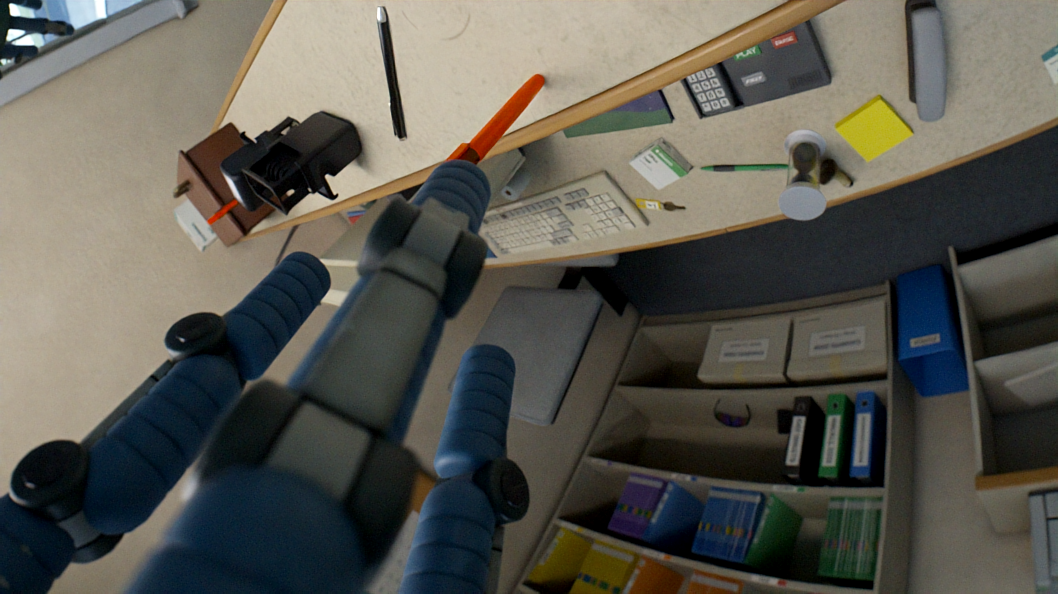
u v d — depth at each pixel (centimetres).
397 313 5.2
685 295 195.0
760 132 62.9
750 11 23.4
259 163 42.7
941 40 42.4
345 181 55.3
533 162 87.9
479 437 8.3
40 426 60.1
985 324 116.0
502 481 7.5
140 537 59.8
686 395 156.7
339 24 41.1
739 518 97.9
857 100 54.2
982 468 62.5
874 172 56.5
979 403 79.4
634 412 179.2
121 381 80.4
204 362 7.0
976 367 87.4
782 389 132.0
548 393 103.4
